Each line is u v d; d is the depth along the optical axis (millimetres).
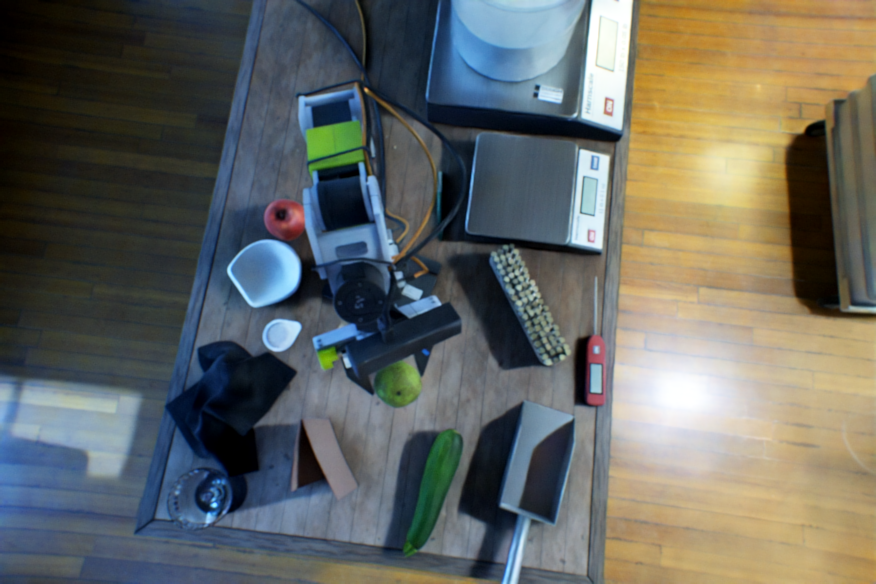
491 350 1058
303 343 1062
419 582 1813
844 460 1886
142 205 2079
